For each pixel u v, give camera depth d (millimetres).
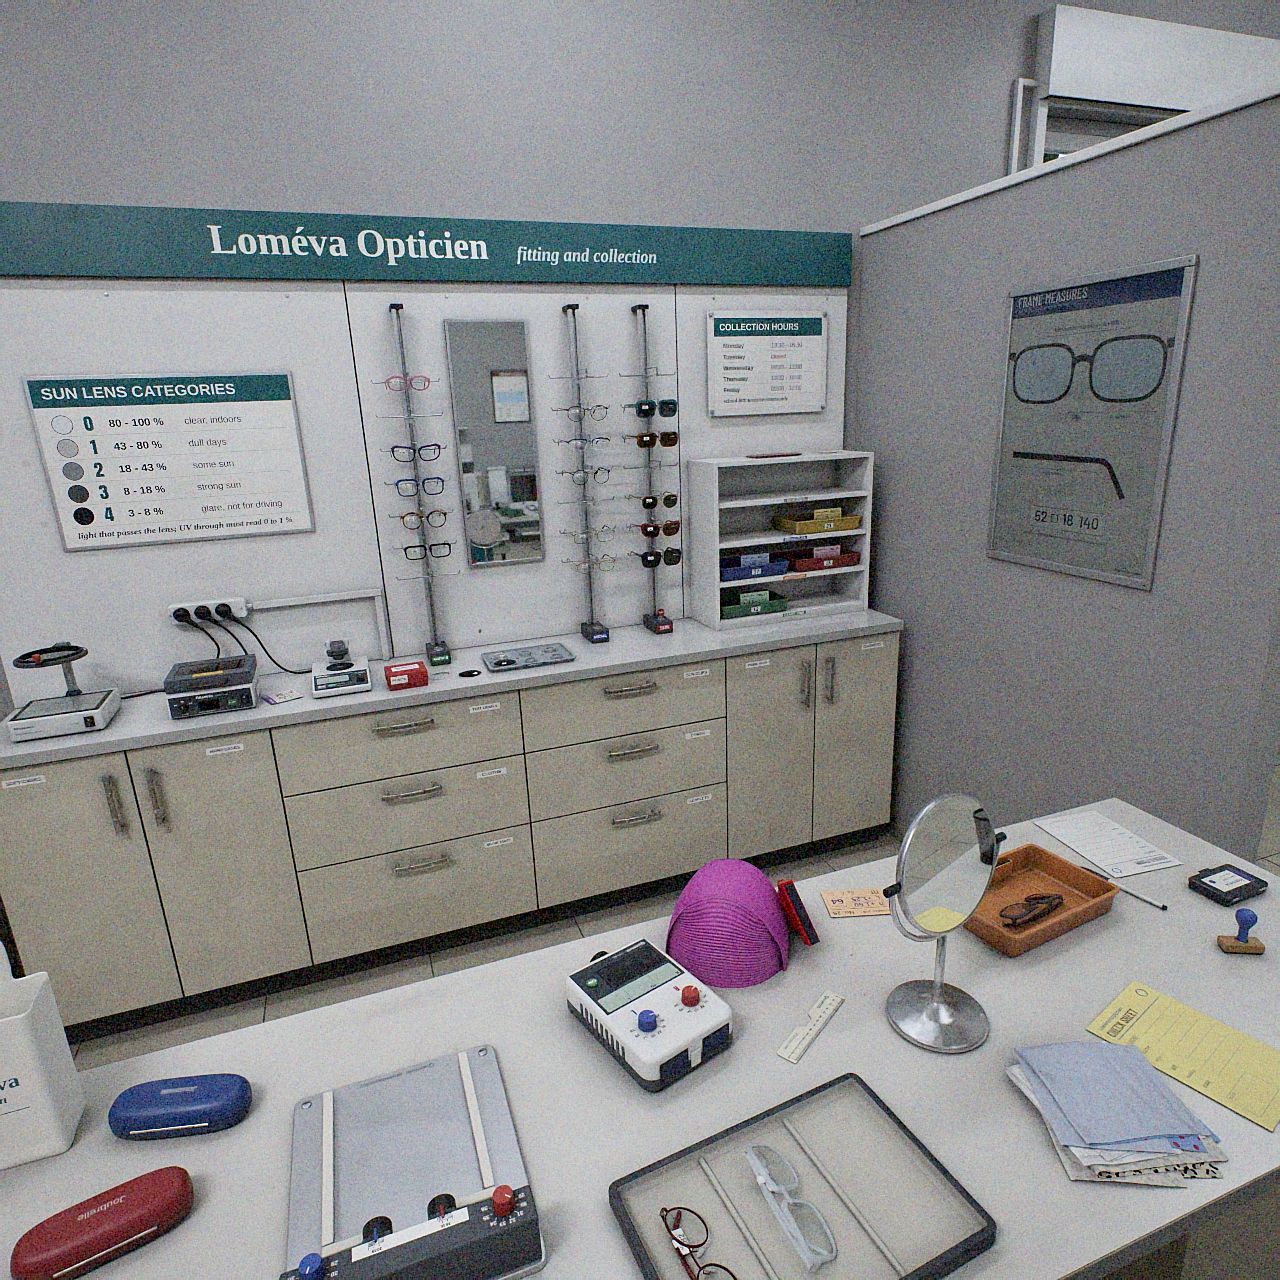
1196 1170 892
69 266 1975
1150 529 1887
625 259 2435
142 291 2055
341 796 2191
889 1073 1038
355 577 2413
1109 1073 1002
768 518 2853
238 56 2027
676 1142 953
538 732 2348
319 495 2321
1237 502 1707
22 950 2006
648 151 2428
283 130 2098
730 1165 915
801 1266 806
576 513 2602
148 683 2288
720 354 2618
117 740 1948
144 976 2127
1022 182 2105
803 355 2721
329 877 2237
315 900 2239
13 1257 812
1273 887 1386
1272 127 1552
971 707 2549
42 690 2201
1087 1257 809
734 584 2642
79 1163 957
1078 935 1285
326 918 2264
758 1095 1013
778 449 2798
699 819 2626
